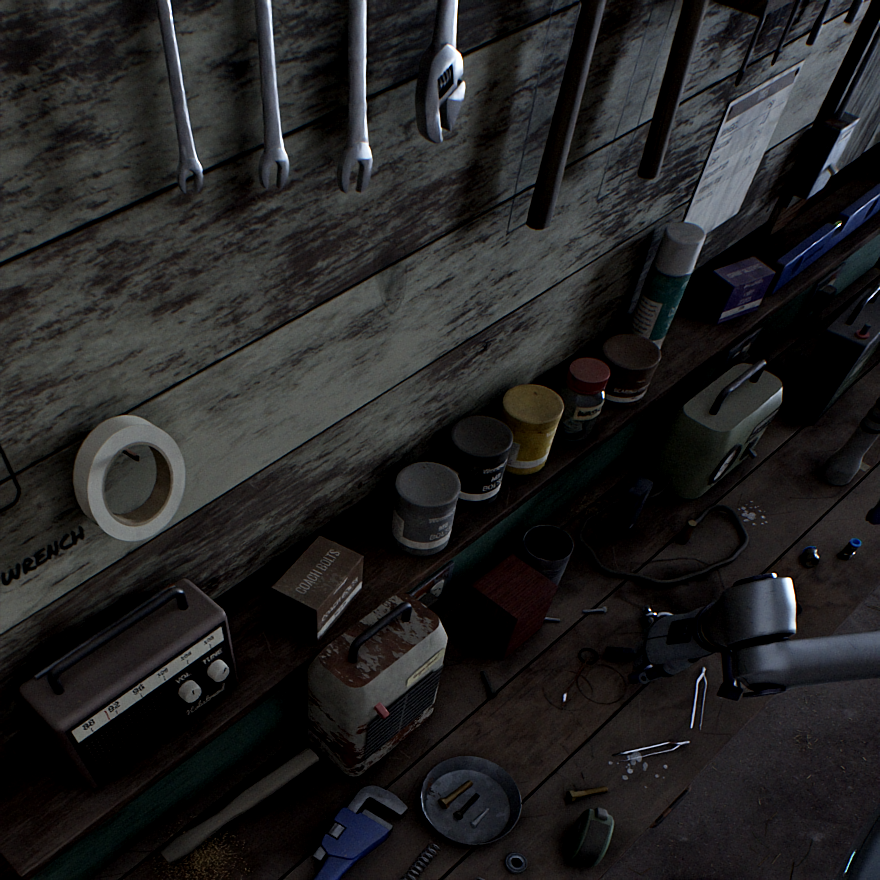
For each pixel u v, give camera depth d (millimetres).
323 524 1043
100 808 910
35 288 562
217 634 872
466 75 705
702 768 1102
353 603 1055
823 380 1376
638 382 1204
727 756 2152
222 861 1035
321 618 988
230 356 734
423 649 955
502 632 1143
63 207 538
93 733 832
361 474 1025
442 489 1025
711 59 950
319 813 1068
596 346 1293
